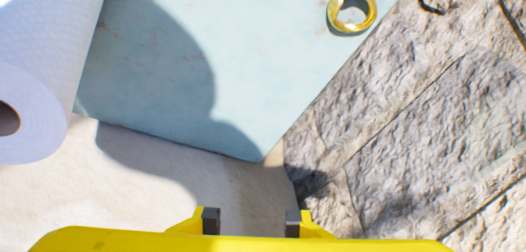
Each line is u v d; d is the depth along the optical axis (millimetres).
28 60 282
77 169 564
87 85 574
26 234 460
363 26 555
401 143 575
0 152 329
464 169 476
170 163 671
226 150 726
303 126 830
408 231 533
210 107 644
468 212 461
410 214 530
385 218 565
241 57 582
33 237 463
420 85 585
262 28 551
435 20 589
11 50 276
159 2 498
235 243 182
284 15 541
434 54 575
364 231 602
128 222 554
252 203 711
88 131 620
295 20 549
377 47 679
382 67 654
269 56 588
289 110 675
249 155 745
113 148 626
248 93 635
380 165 600
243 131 696
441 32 573
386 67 646
